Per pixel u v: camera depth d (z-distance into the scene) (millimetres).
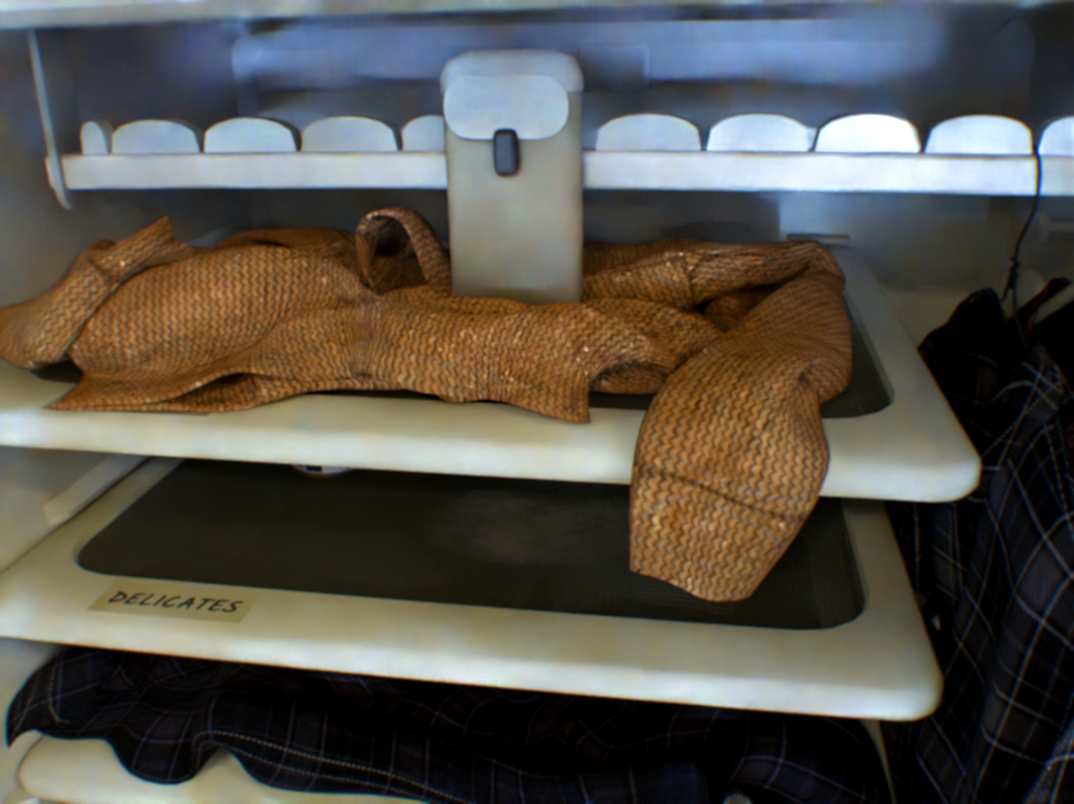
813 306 628
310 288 635
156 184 666
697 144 601
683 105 942
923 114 908
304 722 673
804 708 561
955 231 941
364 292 622
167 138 658
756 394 503
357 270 716
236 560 712
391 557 712
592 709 699
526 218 595
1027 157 567
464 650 595
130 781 695
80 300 590
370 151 636
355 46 973
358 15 625
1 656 702
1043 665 500
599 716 698
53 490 755
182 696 741
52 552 716
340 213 1041
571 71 563
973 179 576
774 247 702
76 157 670
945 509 610
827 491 510
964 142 574
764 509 495
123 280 601
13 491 709
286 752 661
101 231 802
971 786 558
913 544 751
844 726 702
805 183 594
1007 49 874
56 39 657
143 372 616
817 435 508
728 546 503
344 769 650
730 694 566
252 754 662
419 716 731
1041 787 448
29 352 592
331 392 622
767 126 590
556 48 942
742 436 497
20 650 723
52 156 666
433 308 603
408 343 565
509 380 565
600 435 538
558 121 566
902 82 901
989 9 841
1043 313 679
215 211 991
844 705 555
